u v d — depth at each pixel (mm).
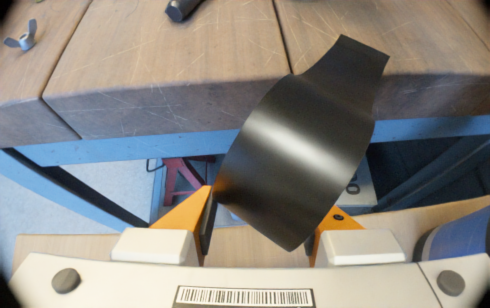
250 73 167
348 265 59
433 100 199
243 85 171
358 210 653
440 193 501
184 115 195
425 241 169
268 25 195
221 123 209
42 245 183
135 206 992
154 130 210
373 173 798
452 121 252
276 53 177
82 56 182
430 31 195
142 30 196
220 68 170
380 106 202
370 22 198
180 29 194
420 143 561
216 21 199
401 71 169
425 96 194
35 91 164
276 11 214
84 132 204
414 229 188
